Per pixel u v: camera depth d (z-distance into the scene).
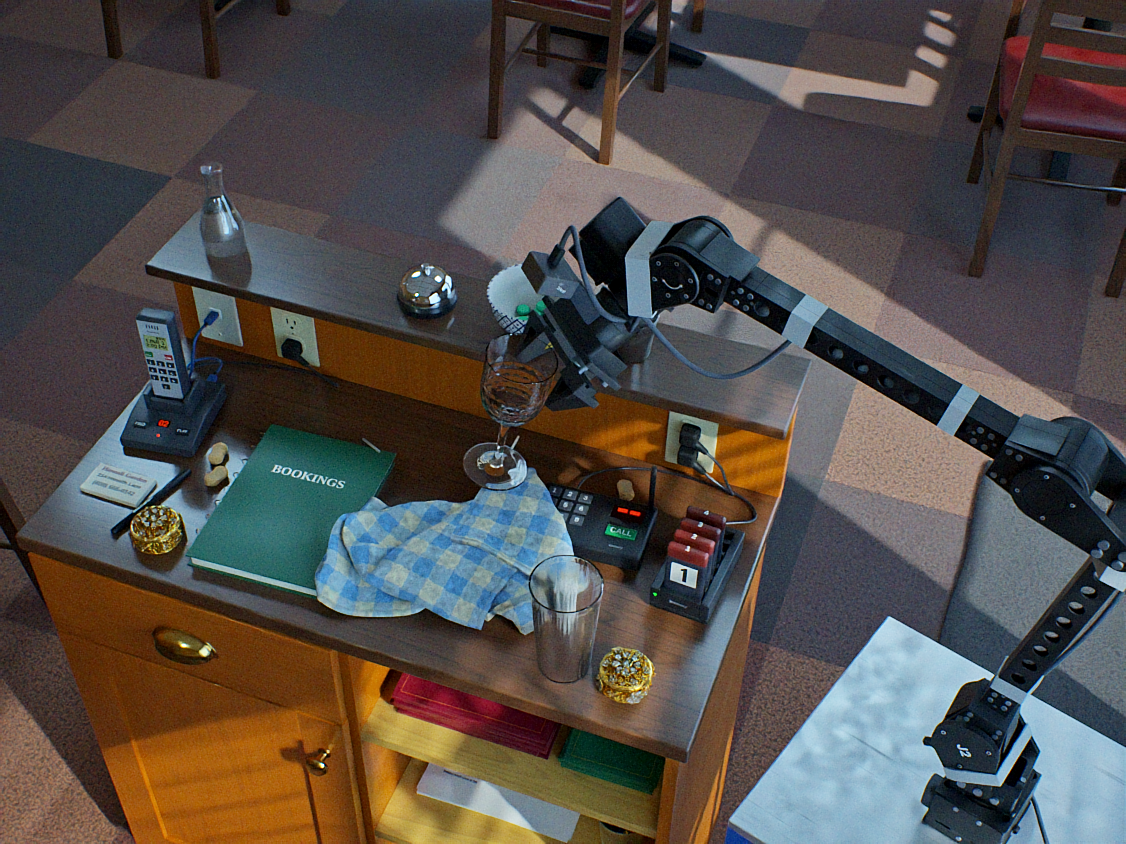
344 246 2.093
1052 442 1.279
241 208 3.983
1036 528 3.146
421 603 1.819
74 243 3.863
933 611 2.990
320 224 3.934
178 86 4.436
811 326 1.349
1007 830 1.577
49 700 2.812
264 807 2.219
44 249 3.843
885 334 3.624
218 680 1.986
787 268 3.813
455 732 1.993
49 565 1.942
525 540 1.876
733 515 1.964
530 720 1.958
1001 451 1.290
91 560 1.898
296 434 2.039
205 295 2.129
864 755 1.721
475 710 1.969
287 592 1.861
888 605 3.001
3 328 3.609
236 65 4.529
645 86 4.461
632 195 4.044
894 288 3.756
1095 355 3.573
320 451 2.016
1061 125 3.515
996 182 3.626
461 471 2.019
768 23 4.750
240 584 1.870
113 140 4.219
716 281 1.361
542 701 1.743
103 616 1.983
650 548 1.920
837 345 1.346
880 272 3.804
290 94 4.409
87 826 2.617
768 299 1.360
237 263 2.062
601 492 1.993
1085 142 3.525
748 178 4.109
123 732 2.204
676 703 1.743
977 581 3.037
